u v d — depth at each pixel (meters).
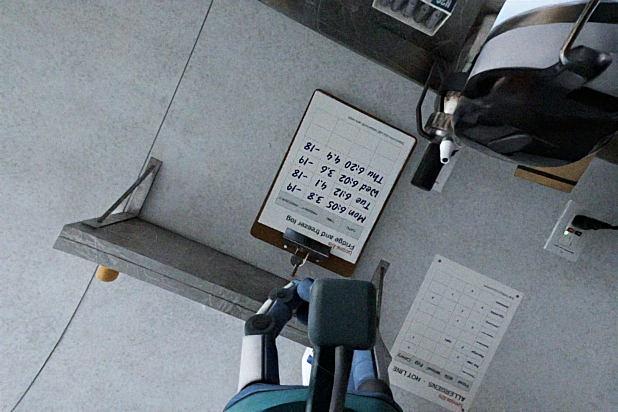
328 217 0.713
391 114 0.726
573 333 0.798
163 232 0.683
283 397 0.137
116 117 0.687
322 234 0.717
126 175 0.698
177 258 0.586
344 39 0.685
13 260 0.699
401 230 0.750
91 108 0.683
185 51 0.685
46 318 0.713
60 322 0.716
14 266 0.700
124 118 0.689
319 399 0.114
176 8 0.678
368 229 0.722
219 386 0.752
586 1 0.177
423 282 0.762
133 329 0.727
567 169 0.617
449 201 0.752
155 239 0.627
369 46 0.689
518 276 0.779
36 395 0.726
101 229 0.567
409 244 0.754
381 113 0.724
